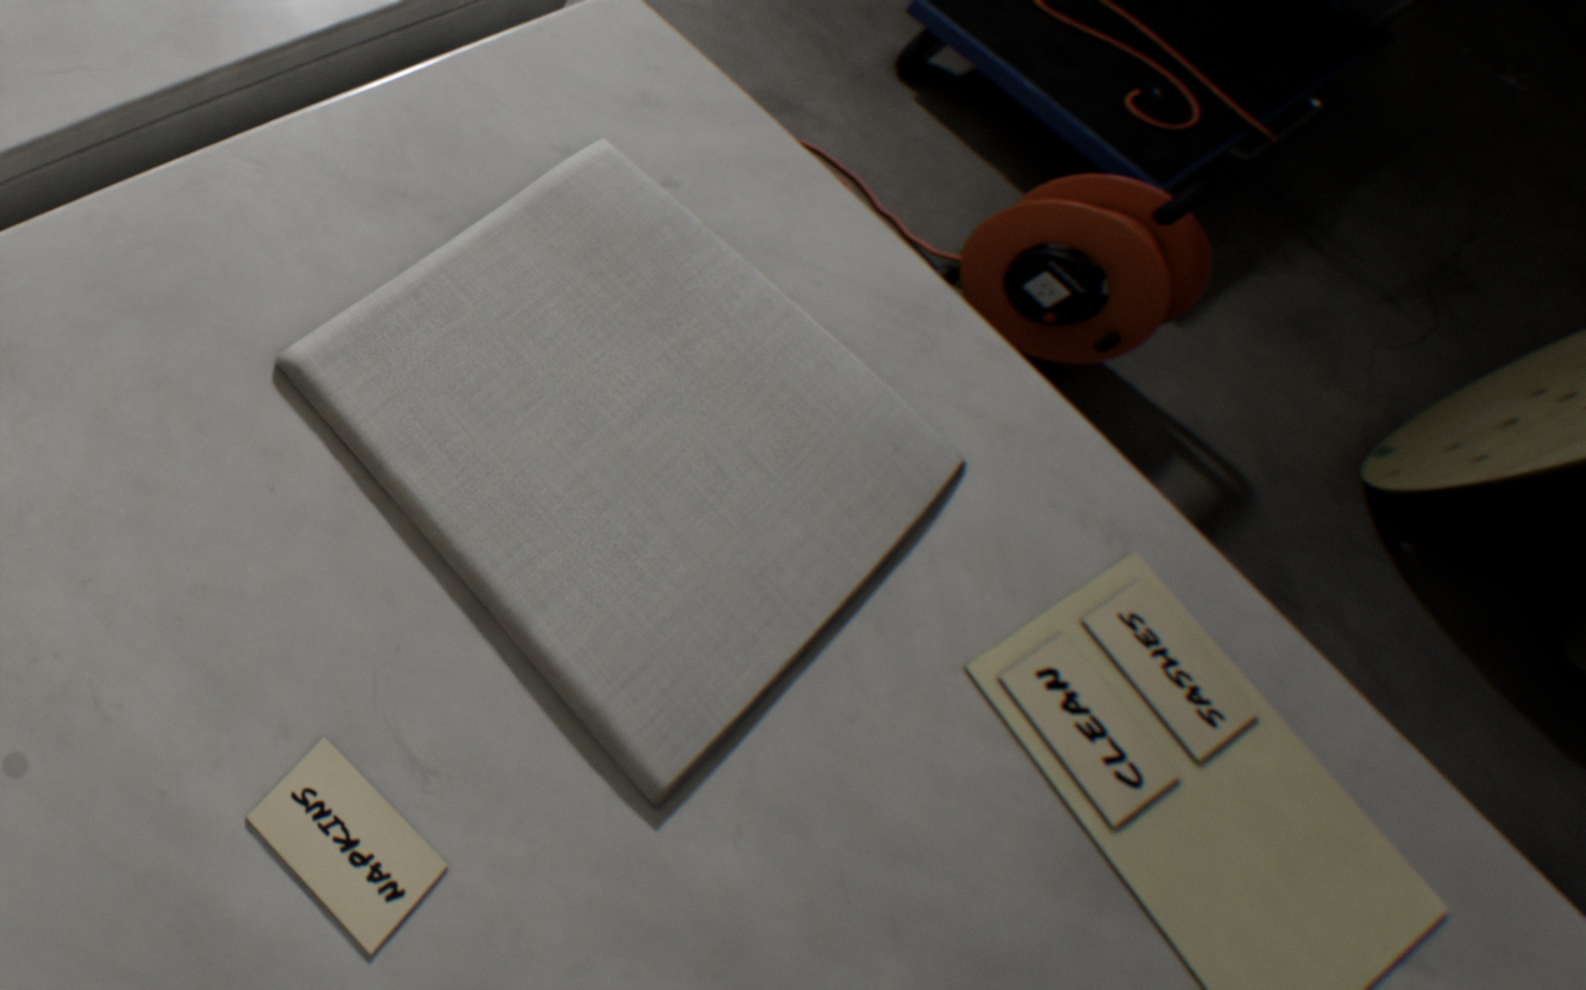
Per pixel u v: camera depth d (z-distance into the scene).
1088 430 0.352
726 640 0.313
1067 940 0.263
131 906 0.282
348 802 0.295
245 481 0.354
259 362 0.380
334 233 0.411
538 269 0.393
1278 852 0.270
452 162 0.430
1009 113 1.557
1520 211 1.423
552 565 0.328
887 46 1.647
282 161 0.433
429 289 0.389
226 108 0.490
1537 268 1.359
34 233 0.415
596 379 0.367
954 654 0.310
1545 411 0.986
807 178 0.423
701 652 0.311
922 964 0.262
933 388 0.364
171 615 0.329
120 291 0.399
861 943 0.266
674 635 0.314
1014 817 0.282
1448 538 1.130
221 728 0.309
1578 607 1.069
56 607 0.332
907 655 0.310
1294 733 0.289
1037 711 0.296
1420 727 1.009
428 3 0.495
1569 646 1.022
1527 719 1.005
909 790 0.288
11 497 0.353
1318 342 1.298
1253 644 0.305
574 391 0.364
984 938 0.265
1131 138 1.283
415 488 0.345
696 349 0.371
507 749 0.302
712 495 0.340
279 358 0.375
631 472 0.346
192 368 0.379
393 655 0.320
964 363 0.370
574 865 0.283
